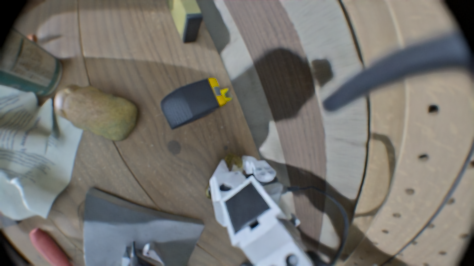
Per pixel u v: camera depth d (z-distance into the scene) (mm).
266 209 54
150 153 137
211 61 162
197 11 94
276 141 170
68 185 75
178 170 157
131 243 111
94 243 80
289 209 232
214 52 162
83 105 55
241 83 169
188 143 161
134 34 100
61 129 68
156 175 143
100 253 82
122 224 106
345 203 104
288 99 117
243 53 132
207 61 159
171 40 127
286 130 142
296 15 61
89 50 72
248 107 186
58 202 63
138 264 71
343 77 63
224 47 152
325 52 63
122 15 81
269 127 168
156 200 144
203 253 188
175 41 131
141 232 119
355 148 78
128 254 89
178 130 153
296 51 81
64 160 72
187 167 164
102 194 99
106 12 66
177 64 139
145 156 134
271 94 133
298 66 88
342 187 102
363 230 56
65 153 73
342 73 62
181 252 150
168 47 128
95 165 99
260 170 117
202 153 173
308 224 190
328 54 63
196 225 161
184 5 85
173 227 143
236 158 167
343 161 92
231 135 193
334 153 99
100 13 61
